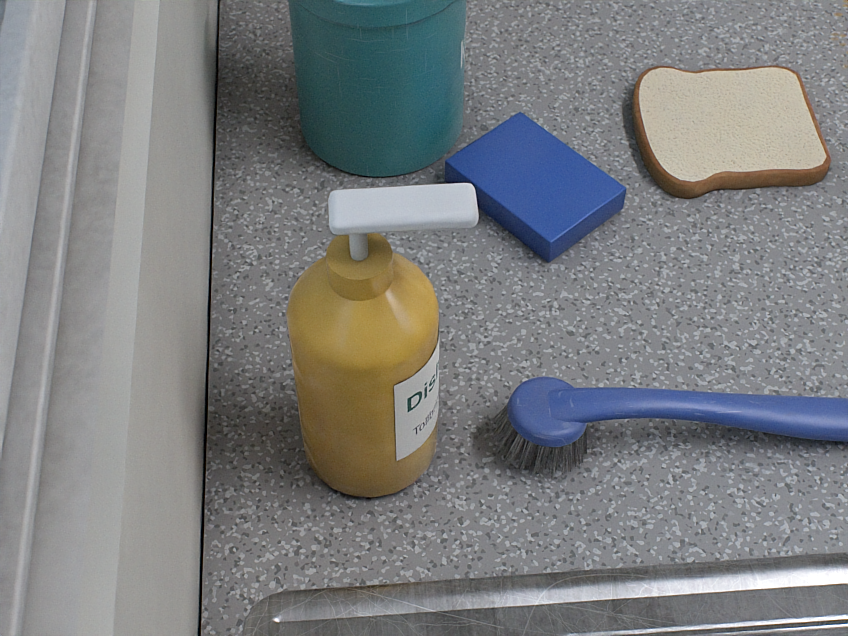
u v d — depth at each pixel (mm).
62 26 628
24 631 449
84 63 614
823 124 873
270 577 671
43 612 453
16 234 515
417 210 571
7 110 532
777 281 790
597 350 759
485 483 705
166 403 599
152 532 541
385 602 658
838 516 692
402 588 663
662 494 700
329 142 833
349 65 774
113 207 570
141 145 593
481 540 684
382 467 674
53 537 471
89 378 514
